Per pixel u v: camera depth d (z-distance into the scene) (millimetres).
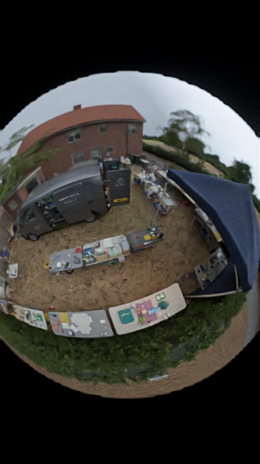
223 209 1018
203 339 547
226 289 1001
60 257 2302
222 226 983
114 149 6609
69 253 2385
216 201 1153
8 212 3076
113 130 4839
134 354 681
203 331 629
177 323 1348
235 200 917
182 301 1710
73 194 2509
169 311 1612
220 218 1004
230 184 1011
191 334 714
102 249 2482
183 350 531
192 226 3876
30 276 2418
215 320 690
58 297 2233
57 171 6259
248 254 587
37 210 2382
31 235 3036
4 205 2460
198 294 1891
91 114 3114
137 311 1658
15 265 1884
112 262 2997
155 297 1834
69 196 2499
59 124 2630
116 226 3802
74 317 1471
